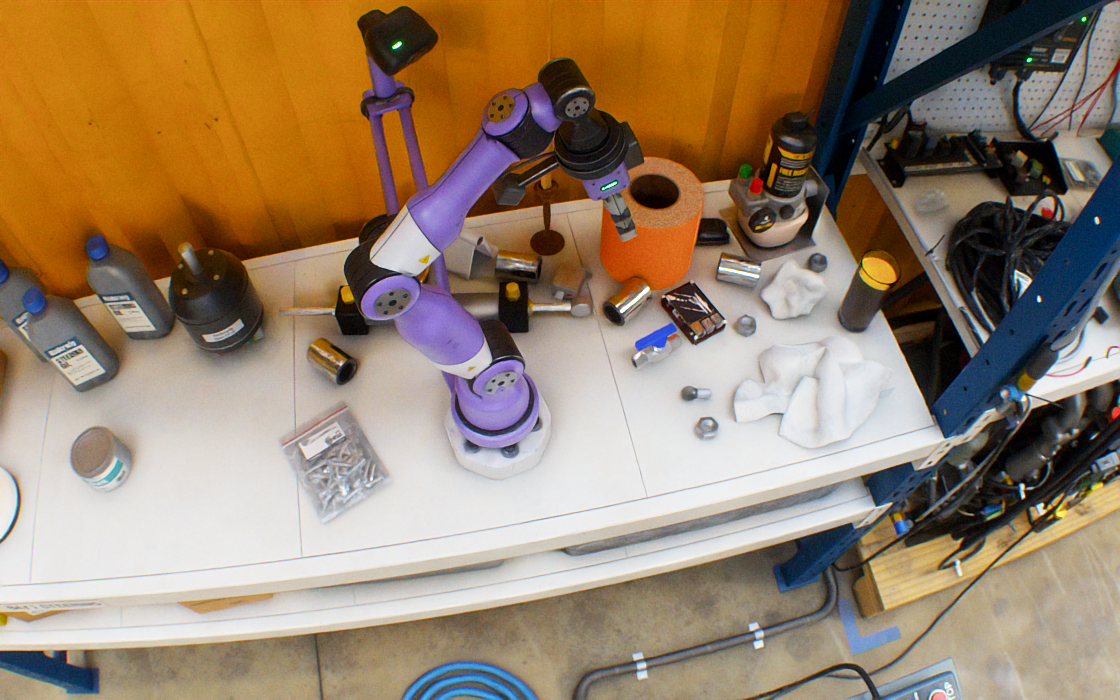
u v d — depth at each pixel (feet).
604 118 2.114
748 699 4.346
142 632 3.862
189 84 3.388
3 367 3.736
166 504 3.296
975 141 3.971
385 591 4.048
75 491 3.325
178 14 3.004
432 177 4.356
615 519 3.238
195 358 3.764
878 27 3.476
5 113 3.216
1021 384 2.776
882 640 5.611
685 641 5.750
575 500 3.294
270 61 3.485
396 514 3.274
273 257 4.133
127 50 3.185
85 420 3.559
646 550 4.151
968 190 4.002
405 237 2.100
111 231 4.123
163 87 3.446
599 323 3.815
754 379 3.607
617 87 4.148
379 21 2.758
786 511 4.239
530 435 3.309
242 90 3.488
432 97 3.898
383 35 2.754
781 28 3.924
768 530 4.180
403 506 3.295
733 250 4.064
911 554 5.567
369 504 3.302
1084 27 3.260
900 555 5.571
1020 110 4.190
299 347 3.784
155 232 4.159
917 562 5.523
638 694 5.521
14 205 3.653
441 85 3.879
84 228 4.104
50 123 3.302
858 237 5.683
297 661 5.699
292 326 3.859
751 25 3.884
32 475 3.370
